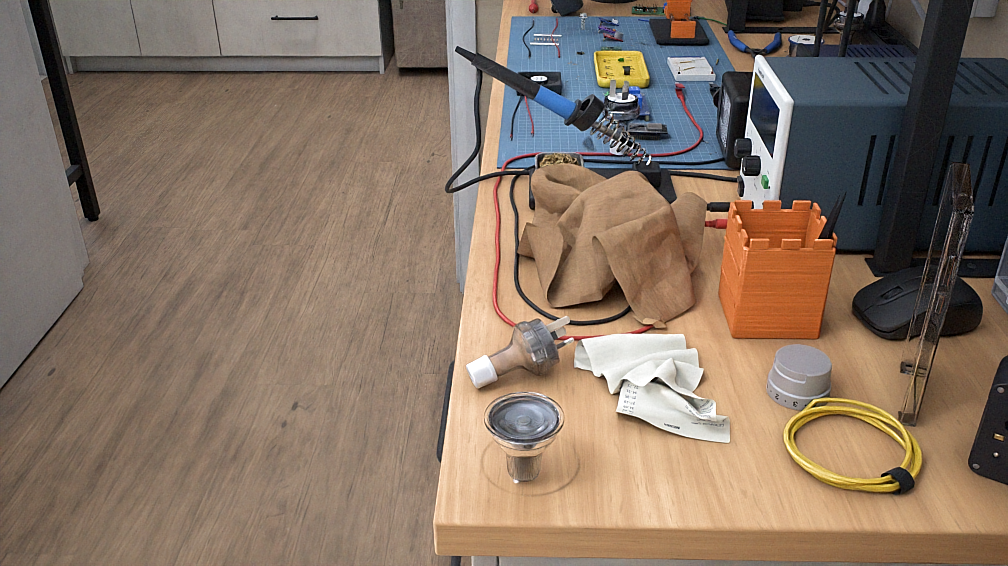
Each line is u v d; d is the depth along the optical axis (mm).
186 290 2380
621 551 584
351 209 2777
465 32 2012
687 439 643
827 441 640
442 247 2567
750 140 911
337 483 1764
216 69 3927
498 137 1124
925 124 761
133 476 1784
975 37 1208
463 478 611
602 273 771
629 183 800
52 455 1838
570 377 706
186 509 1707
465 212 2234
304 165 3062
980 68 861
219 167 3054
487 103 2107
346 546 1627
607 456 629
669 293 779
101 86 3771
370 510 1702
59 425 1918
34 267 2146
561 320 699
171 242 2606
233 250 2562
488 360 686
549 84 1238
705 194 981
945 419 659
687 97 1234
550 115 1180
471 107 2098
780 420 660
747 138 915
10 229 2046
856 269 843
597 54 1369
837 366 715
